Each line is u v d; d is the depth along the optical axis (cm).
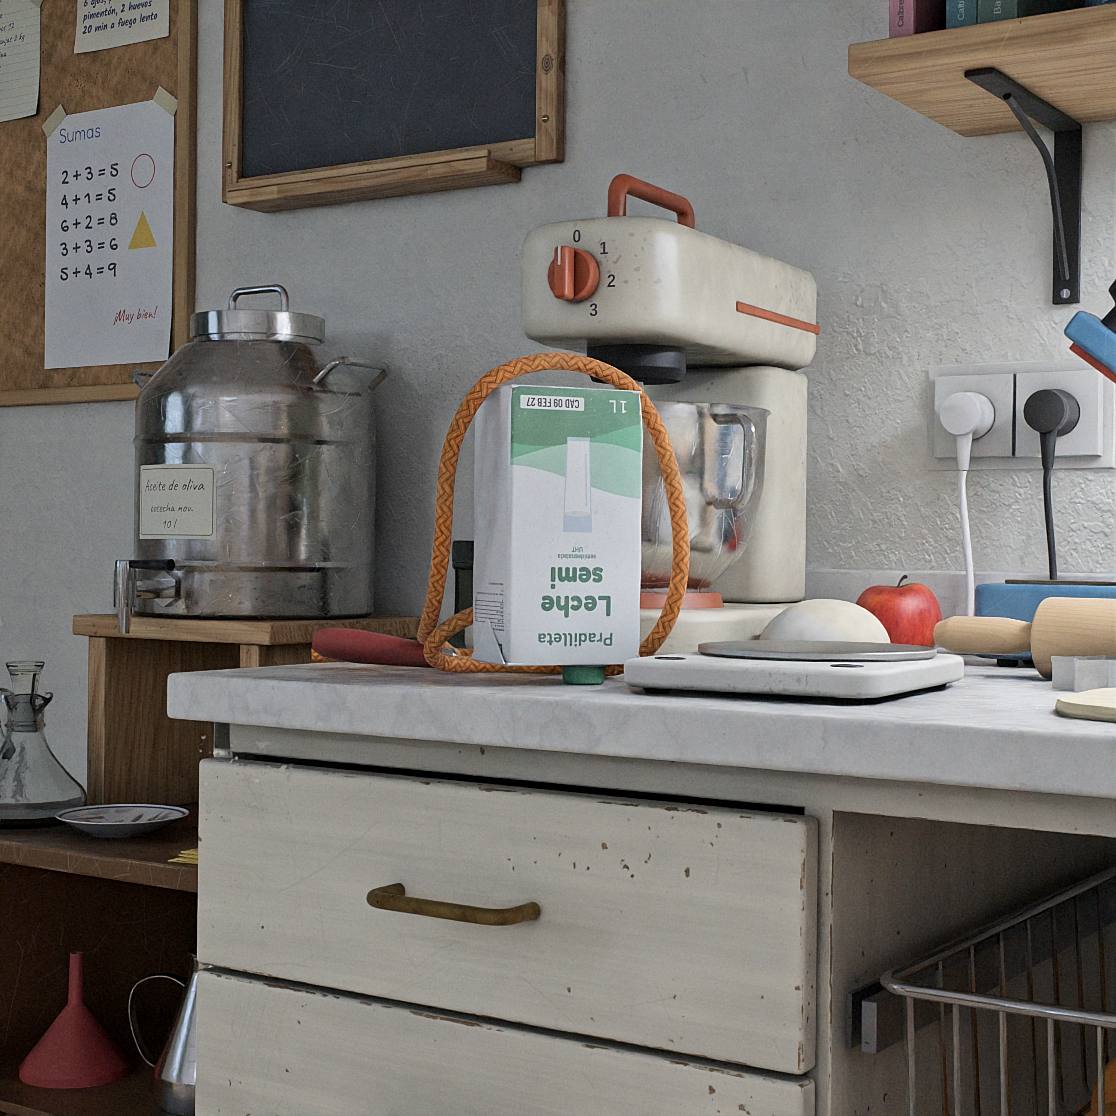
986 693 110.2
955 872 113.0
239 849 119.1
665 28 170.6
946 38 130.0
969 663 140.3
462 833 109.1
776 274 145.3
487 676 119.9
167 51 205.2
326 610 172.2
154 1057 180.4
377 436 189.4
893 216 157.8
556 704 102.6
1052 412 145.2
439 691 107.4
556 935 105.3
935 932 110.3
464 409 111.3
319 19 192.6
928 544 155.9
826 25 161.4
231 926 119.5
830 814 98.1
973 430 150.2
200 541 169.3
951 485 154.7
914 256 156.7
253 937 118.4
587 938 104.2
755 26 165.3
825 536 161.2
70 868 156.6
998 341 152.5
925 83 136.1
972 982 108.1
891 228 157.9
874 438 158.7
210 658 187.9
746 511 134.3
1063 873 130.5
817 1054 98.4
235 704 116.1
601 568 112.5
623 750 100.1
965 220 154.2
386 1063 112.2
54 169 215.2
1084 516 148.4
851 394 159.9
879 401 158.4
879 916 103.3
